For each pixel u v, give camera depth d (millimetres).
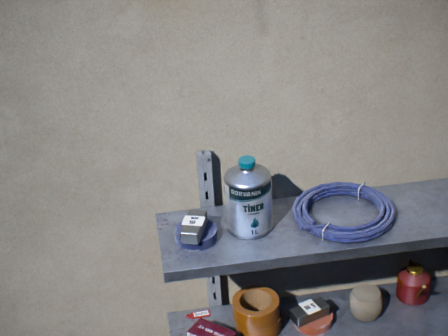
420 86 1874
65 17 1683
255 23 1743
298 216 1844
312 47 1789
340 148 1933
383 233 1803
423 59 1839
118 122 1822
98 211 1936
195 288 2094
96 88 1773
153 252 2019
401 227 1824
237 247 1798
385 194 1935
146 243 2002
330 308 2062
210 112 1839
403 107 1897
